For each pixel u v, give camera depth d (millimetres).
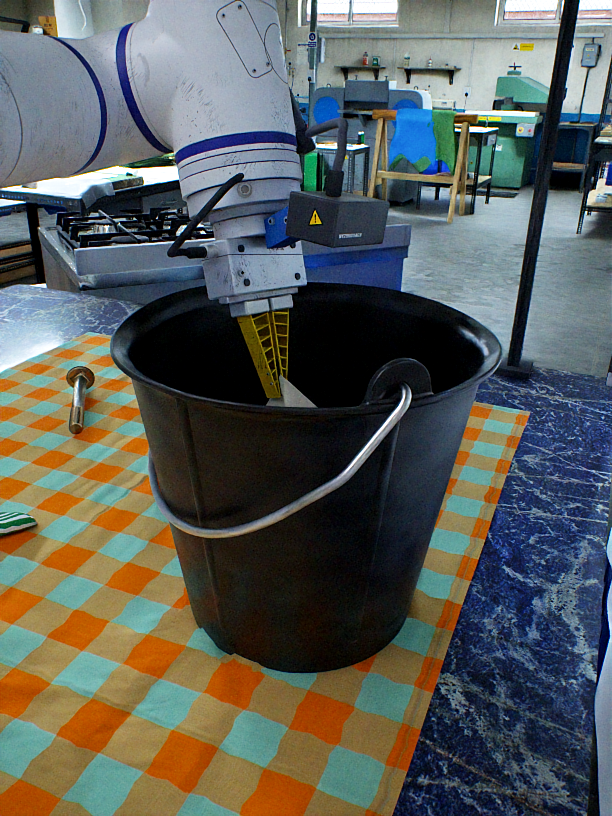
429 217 7258
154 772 511
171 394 464
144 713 557
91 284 1625
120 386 1132
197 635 629
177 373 658
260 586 545
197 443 491
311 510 497
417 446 496
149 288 1713
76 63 517
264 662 595
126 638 629
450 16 9465
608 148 6283
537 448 976
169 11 530
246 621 574
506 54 9364
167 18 532
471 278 5057
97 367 1202
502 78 9085
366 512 508
